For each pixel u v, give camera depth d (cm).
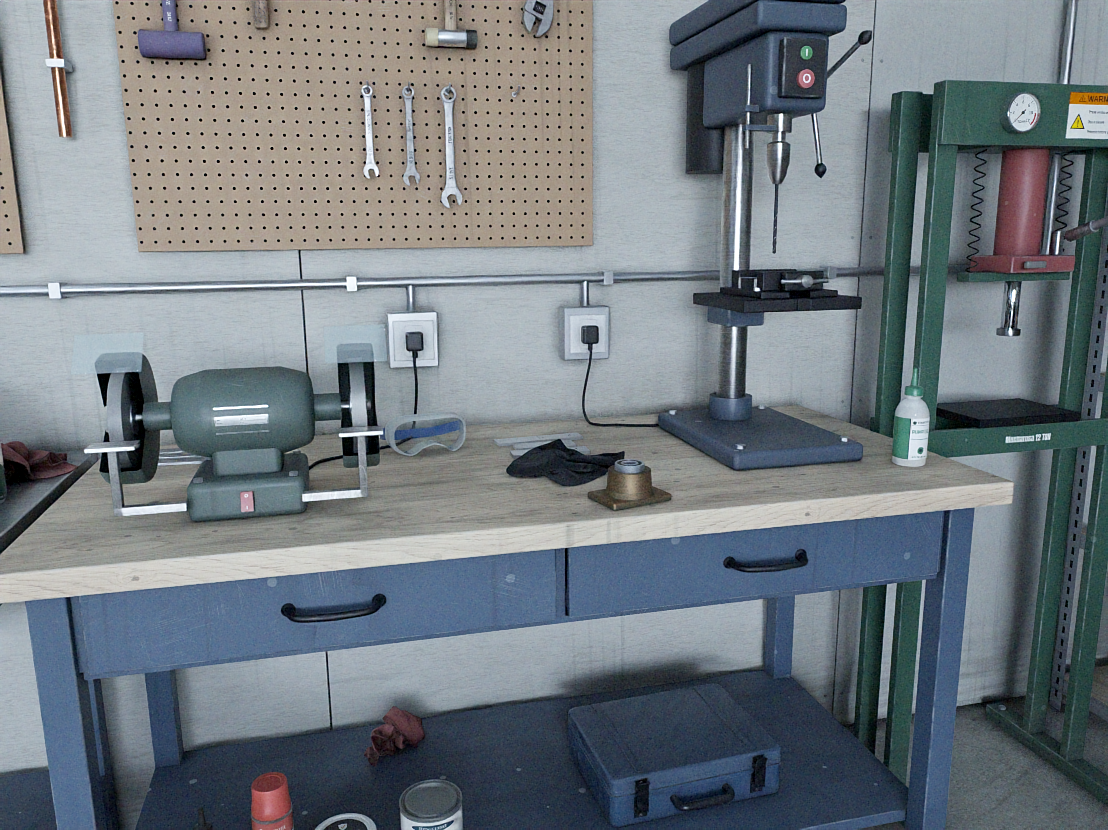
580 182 185.5
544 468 148.8
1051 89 172.4
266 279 176.2
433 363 183.1
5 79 158.6
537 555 131.1
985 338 220.9
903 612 190.1
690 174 193.6
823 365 211.0
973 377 222.3
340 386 146.0
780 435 164.2
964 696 242.1
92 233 166.9
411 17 171.0
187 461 161.5
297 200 172.4
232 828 162.3
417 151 176.2
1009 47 206.7
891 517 145.4
